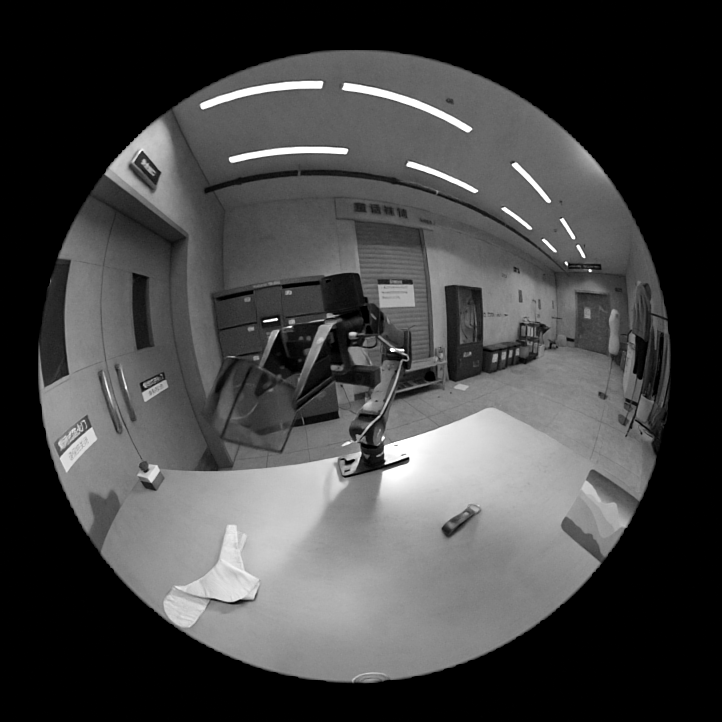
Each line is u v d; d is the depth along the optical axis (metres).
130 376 0.575
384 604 0.126
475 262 2.933
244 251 1.918
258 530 0.268
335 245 2.236
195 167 0.630
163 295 0.914
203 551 0.175
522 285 3.548
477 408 2.091
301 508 0.338
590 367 2.287
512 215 1.857
